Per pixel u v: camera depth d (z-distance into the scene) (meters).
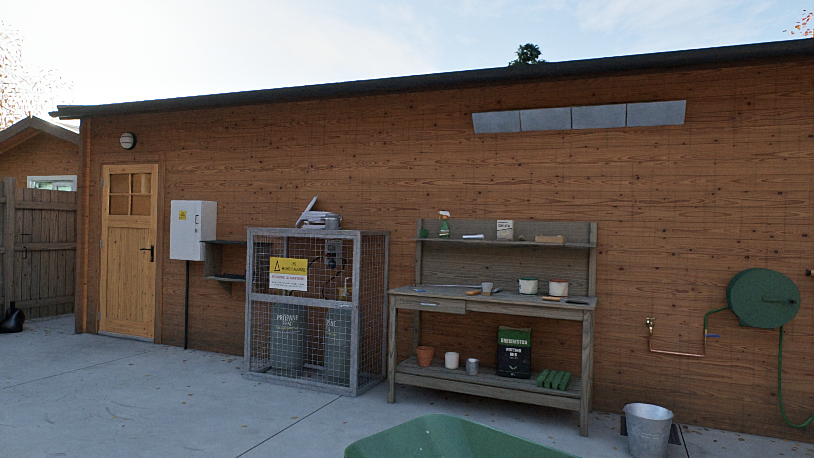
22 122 7.392
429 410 3.781
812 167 3.372
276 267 4.313
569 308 3.424
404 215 4.480
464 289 4.098
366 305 4.618
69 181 7.490
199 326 5.362
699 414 3.615
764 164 3.473
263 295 4.368
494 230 4.146
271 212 5.018
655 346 3.723
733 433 3.503
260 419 3.519
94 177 5.975
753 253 3.495
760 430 3.476
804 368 3.384
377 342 4.575
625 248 3.801
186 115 5.440
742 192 3.521
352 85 4.188
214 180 5.294
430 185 4.389
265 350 5.040
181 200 5.201
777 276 3.272
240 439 3.188
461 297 3.678
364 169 4.631
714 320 3.582
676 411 3.670
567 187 3.960
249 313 4.423
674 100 3.586
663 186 3.706
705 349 3.578
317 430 3.359
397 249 4.504
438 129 4.363
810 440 3.371
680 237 3.666
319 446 3.119
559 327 3.979
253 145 5.104
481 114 4.116
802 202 3.391
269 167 5.029
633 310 3.779
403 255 4.482
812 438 3.367
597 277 3.875
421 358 4.030
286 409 3.721
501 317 4.152
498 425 3.530
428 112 4.398
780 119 3.439
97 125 5.959
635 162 3.777
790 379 3.413
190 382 4.279
